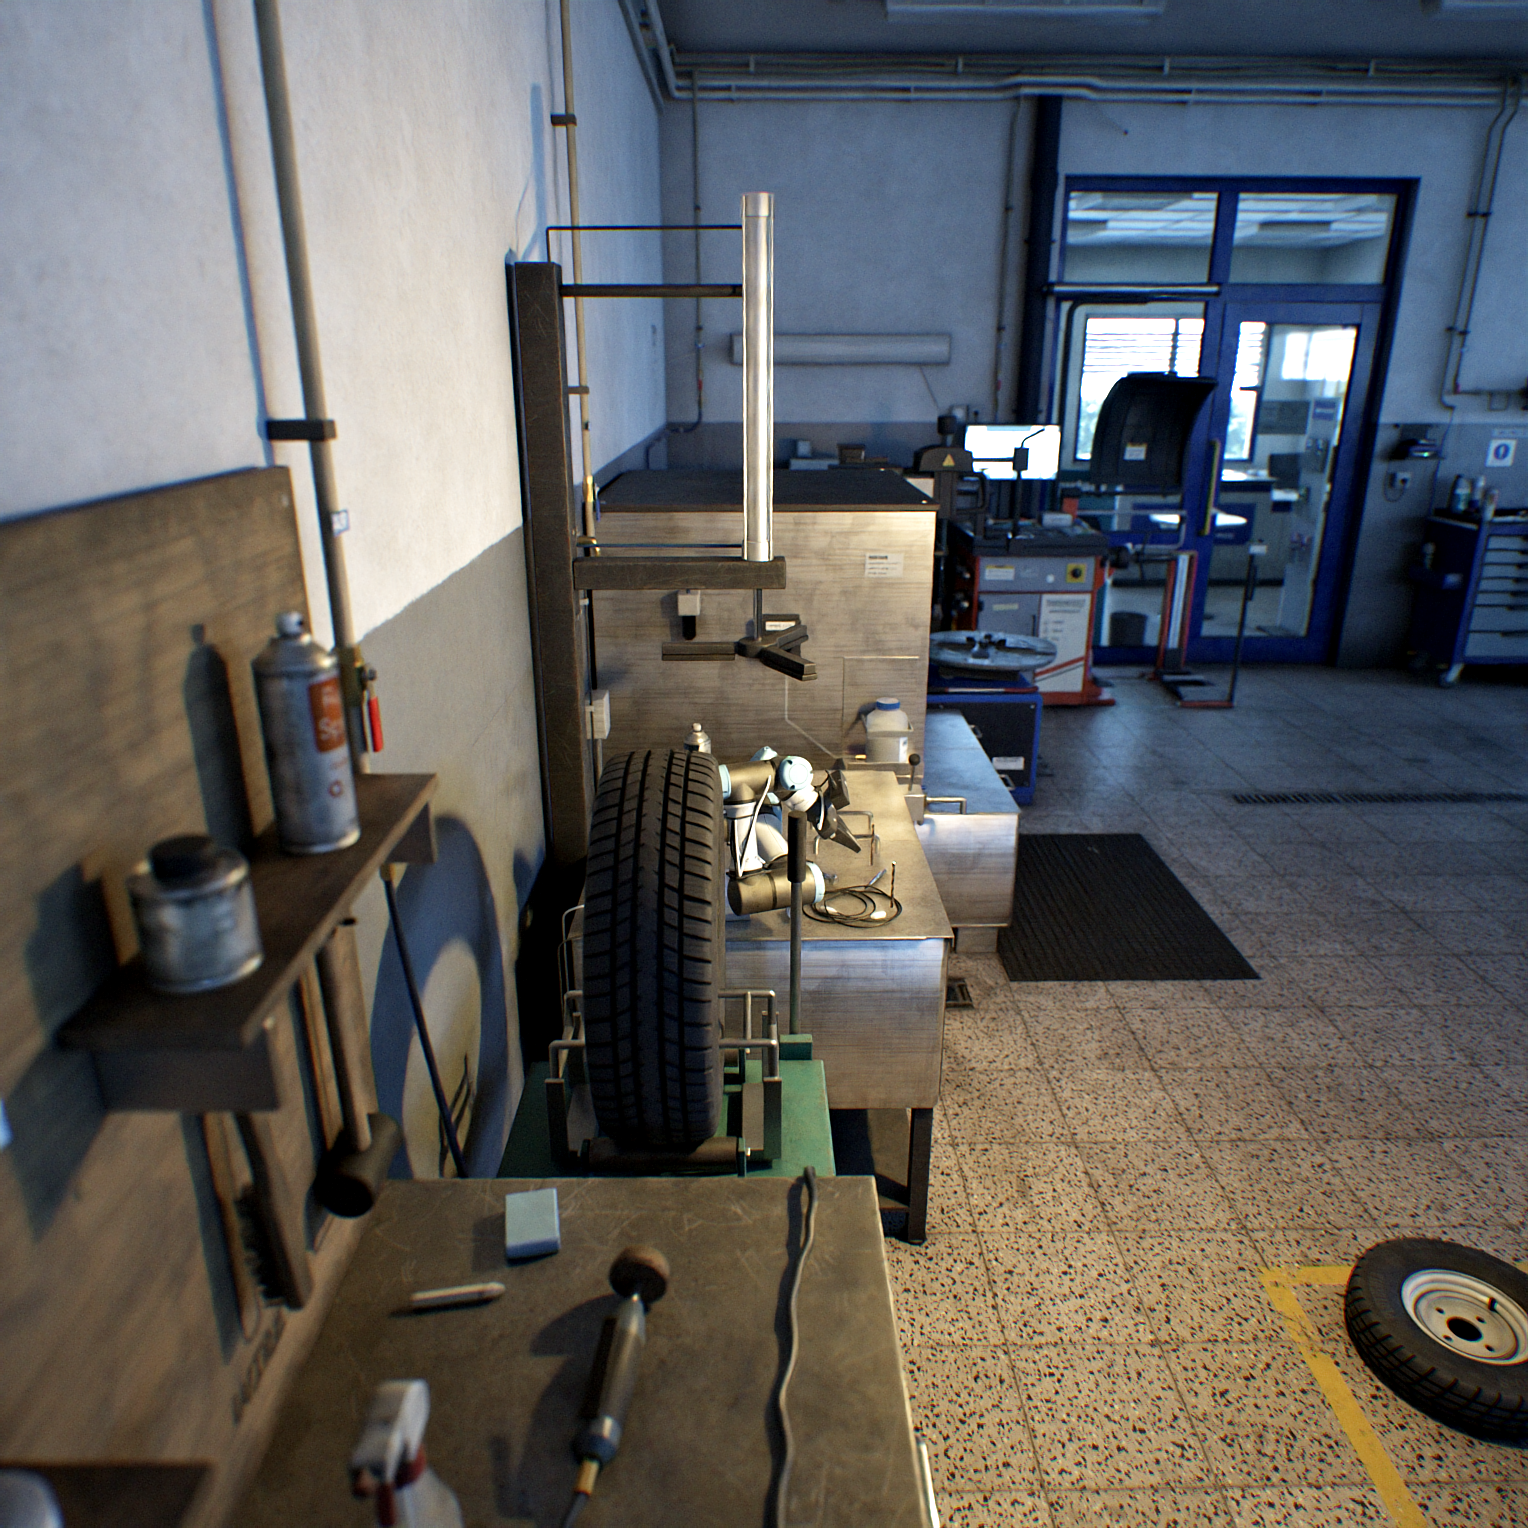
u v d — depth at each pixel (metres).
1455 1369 1.985
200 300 0.946
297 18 1.150
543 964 2.520
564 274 2.843
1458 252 6.219
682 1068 1.422
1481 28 5.346
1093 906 3.920
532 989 2.391
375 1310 1.152
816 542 3.149
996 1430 1.989
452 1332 1.126
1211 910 3.897
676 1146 1.634
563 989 2.667
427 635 1.619
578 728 2.445
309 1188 1.099
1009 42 5.642
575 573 2.336
